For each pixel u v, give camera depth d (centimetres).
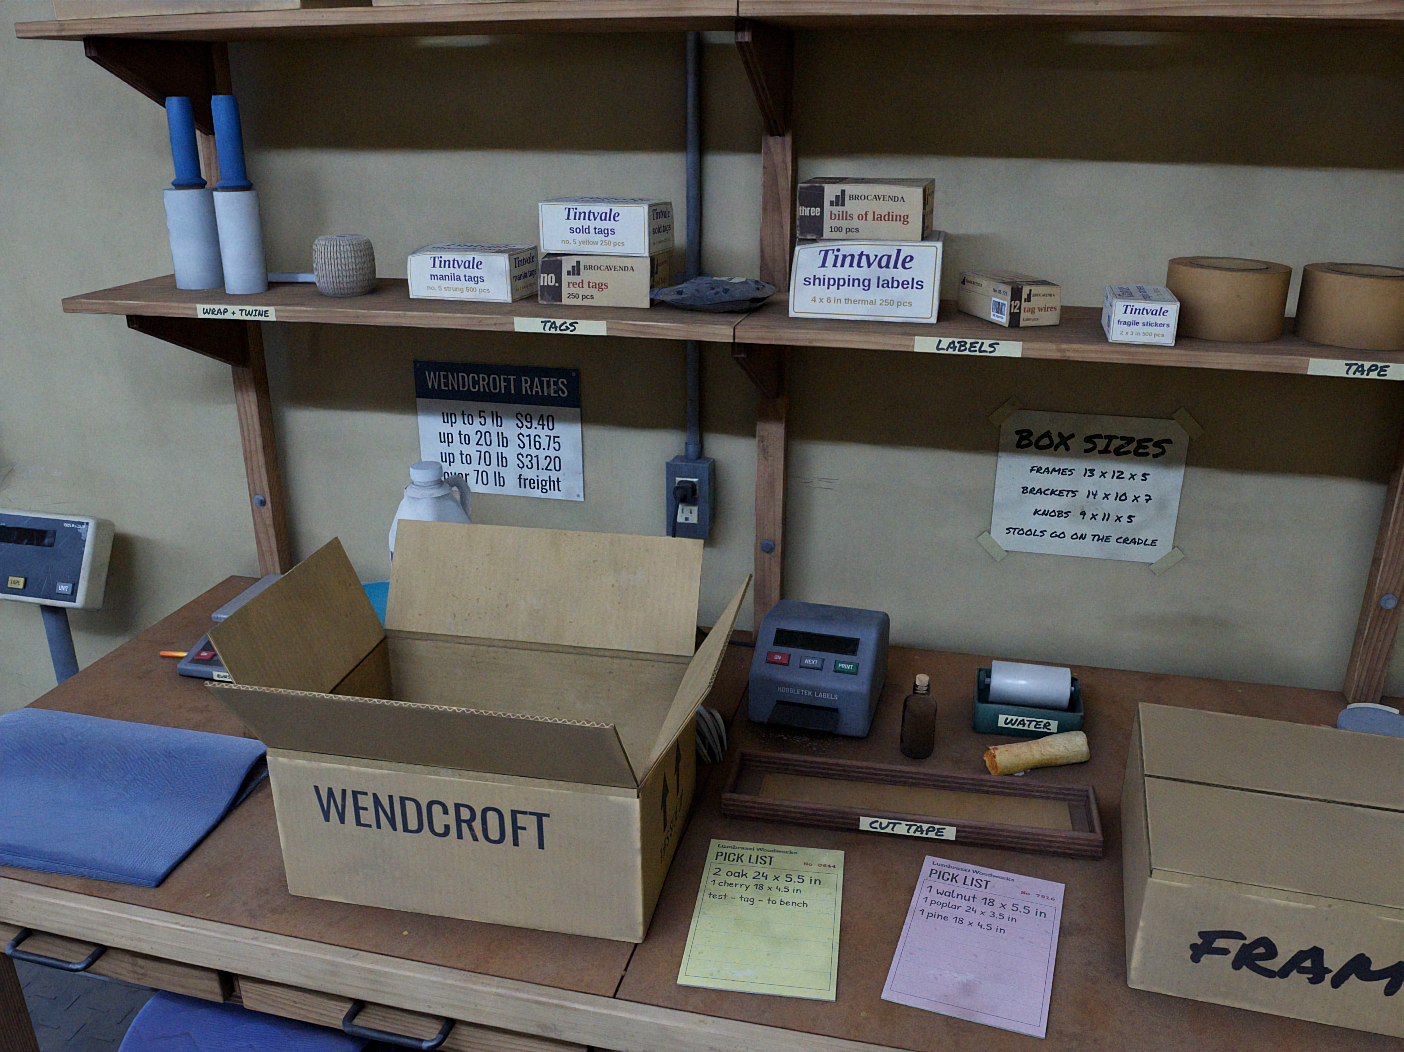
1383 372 109.8
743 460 161.8
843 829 121.2
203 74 152.1
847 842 119.7
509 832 103.0
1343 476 143.4
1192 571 152.3
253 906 109.3
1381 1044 92.7
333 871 108.6
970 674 154.9
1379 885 92.2
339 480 178.6
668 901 110.7
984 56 136.4
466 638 127.1
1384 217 132.1
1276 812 102.1
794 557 165.1
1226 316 116.9
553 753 95.1
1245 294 115.8
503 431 168.7
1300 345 116.5
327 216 163.6
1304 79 129.2
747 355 127.9
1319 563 147.9
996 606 160.5
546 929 106.3
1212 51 130.5
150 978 119.5
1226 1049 92.6
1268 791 105.2
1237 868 94.6
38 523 181.7
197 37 139.4
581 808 100.6
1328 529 146.1
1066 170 138.7
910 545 160.4
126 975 120.3
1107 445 148.9
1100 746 137.4
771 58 126.9
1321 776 107.5
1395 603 140.8
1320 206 133.4
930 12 108.3
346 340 169.8
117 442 186.2
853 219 124.8
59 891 110.7
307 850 108.3
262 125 161.0
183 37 138.8
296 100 158.6
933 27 126.0
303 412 175.9
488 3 117.7
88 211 172.5
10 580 180.9
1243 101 131.5
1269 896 92.4
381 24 121.9
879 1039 94.1
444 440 171.5
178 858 115.3
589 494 169.3
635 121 148.8
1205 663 156.2
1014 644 161.9
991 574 159.1
